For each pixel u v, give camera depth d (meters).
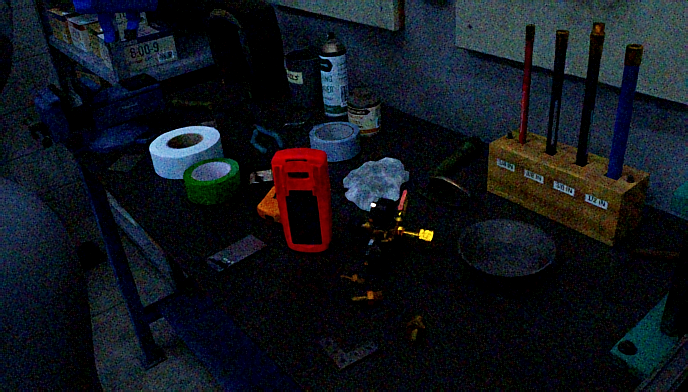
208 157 1.250
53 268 0.466
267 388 1.559
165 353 2.003
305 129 1.418
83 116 1.373
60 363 0.486
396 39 1.434
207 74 2.395
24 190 0.491
